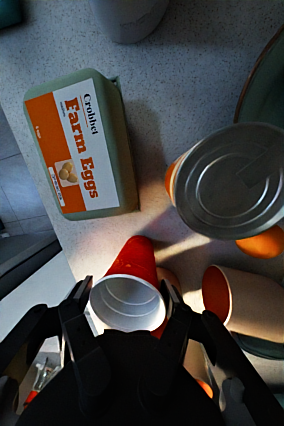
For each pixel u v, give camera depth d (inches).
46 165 5.45
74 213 5.95
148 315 5.72
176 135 6.81
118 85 5.44
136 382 2.36
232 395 2.45
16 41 6.63
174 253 8.87
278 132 2.82
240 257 8.26
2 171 48.37
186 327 3.29
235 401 2.41
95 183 5.36
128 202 5.64
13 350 2.65
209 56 5.74
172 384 2.26
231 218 3.59
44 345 15.84
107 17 5.12
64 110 4.72
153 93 6.43
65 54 6.49
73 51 6.40
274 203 3.33
